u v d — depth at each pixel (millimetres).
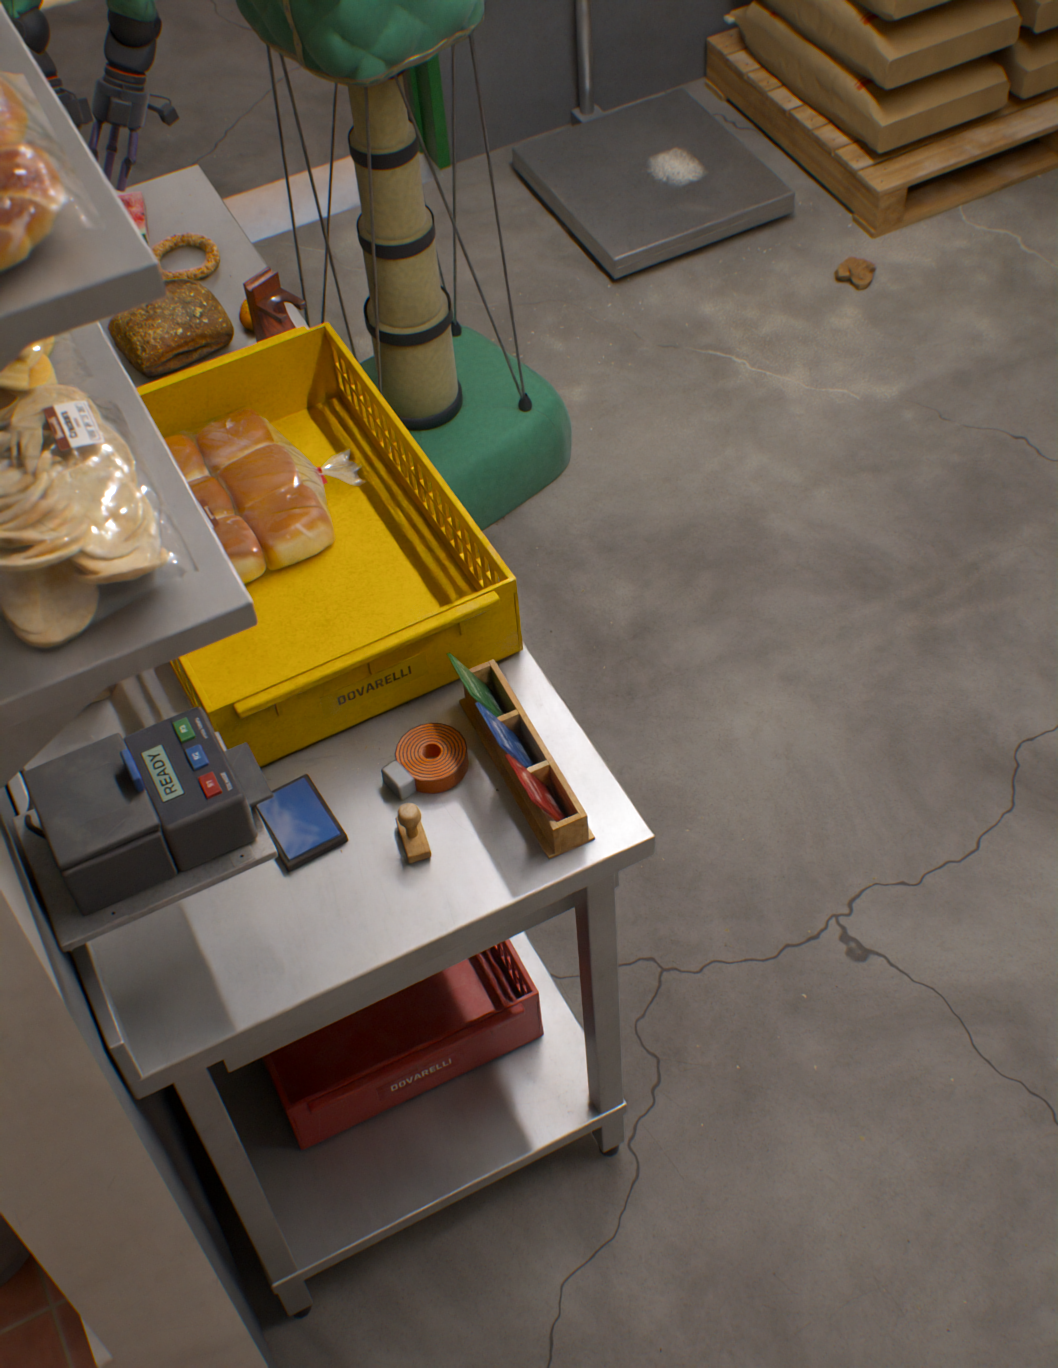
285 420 2404
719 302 3918
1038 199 4091
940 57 3824
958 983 2774
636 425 3671
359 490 2305
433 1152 2464
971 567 3350
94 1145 1657
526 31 4162
